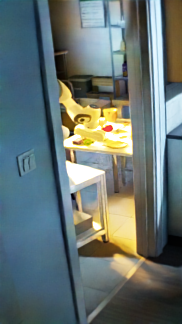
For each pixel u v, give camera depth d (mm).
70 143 3111
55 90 1610
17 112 1473
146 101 2421
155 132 2492
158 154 2573
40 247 1718
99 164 4498
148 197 2694
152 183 2636
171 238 2978
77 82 6764
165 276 2673
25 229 1616
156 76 2372
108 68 6789
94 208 3603
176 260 2828
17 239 1584
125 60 6578
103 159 4621
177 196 2809
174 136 2636
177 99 2721
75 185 2705
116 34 6473
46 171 1672
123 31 6382
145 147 2552
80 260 2908
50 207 1734
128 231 3224
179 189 2779
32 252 1677
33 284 1716
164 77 2509
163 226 2911
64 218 1801
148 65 2322
